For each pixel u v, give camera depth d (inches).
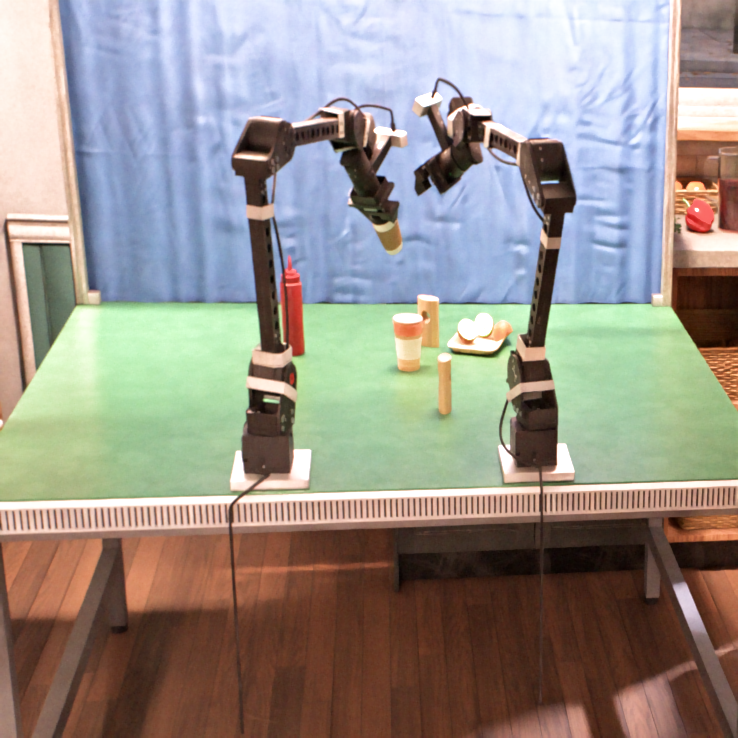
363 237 163.03
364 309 163.27
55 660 162.63
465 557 185.03
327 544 192.32
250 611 174.86
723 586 187.79
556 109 163.68
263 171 111.99
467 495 119.41
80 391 134.69
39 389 134.47
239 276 161.78
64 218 182.86
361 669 164.14
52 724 133.18
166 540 190.72
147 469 119.79
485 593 182.31
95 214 156.76
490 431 132.08
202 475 119.36
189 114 155.84
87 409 130.82
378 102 159.33
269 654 166.07
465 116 127.41
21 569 181.35
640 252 170.47
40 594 175.92
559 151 115.23
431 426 132.32
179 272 160.21
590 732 154.98
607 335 160.19
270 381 117.75
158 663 163.11
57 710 135.26
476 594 181.94
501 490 120.54
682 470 126.36
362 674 163.21
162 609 174.18
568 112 163.96
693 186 192.06
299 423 131.00
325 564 187.07
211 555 187.57
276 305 117.10
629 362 152.21
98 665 162.12
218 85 155.48
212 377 140.30
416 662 166.16
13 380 188.18
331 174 160.49
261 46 155.39
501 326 153.90
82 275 156.88
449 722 155.27
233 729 152.06
